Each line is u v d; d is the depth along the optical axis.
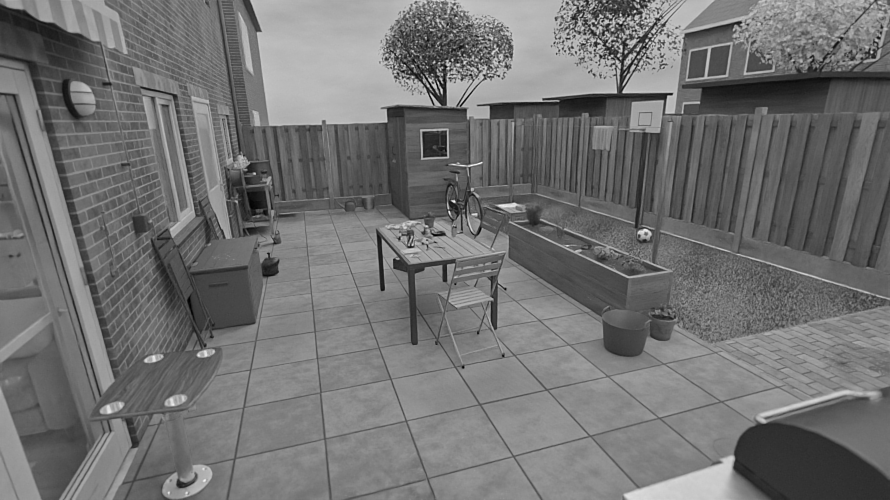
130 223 2.985
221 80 7.622
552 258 5.000
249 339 3.999
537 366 3.447
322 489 2.348
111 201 2.731
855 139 4.639
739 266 5.528
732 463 1.312
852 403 1.199
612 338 3.553
